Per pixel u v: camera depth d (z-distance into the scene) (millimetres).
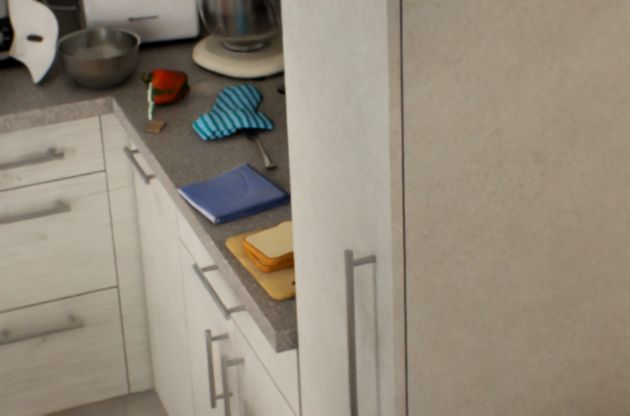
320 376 2576
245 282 2782
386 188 2128
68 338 3744
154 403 3986
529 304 2279
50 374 3766
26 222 3584
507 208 2196
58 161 3551
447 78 2075
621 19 2135
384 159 2114
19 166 3475
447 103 2091
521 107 2136
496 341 2285
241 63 3535
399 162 2103
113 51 3619
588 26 2121
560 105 2157
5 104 3470
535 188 2199
